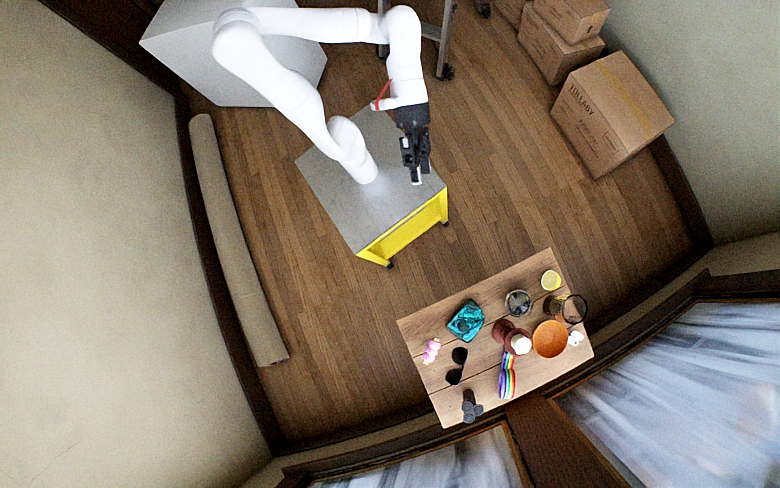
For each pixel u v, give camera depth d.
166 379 1.133
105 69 1.277
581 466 0.512
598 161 1.431
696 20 0.736
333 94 1.913
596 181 1.559
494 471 0.739
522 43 1.712
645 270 1.444
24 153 0.698
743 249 0.891
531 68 1.706
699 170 1.167
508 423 0.960
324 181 1.165
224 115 2.067
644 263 1.450
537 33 1.488
